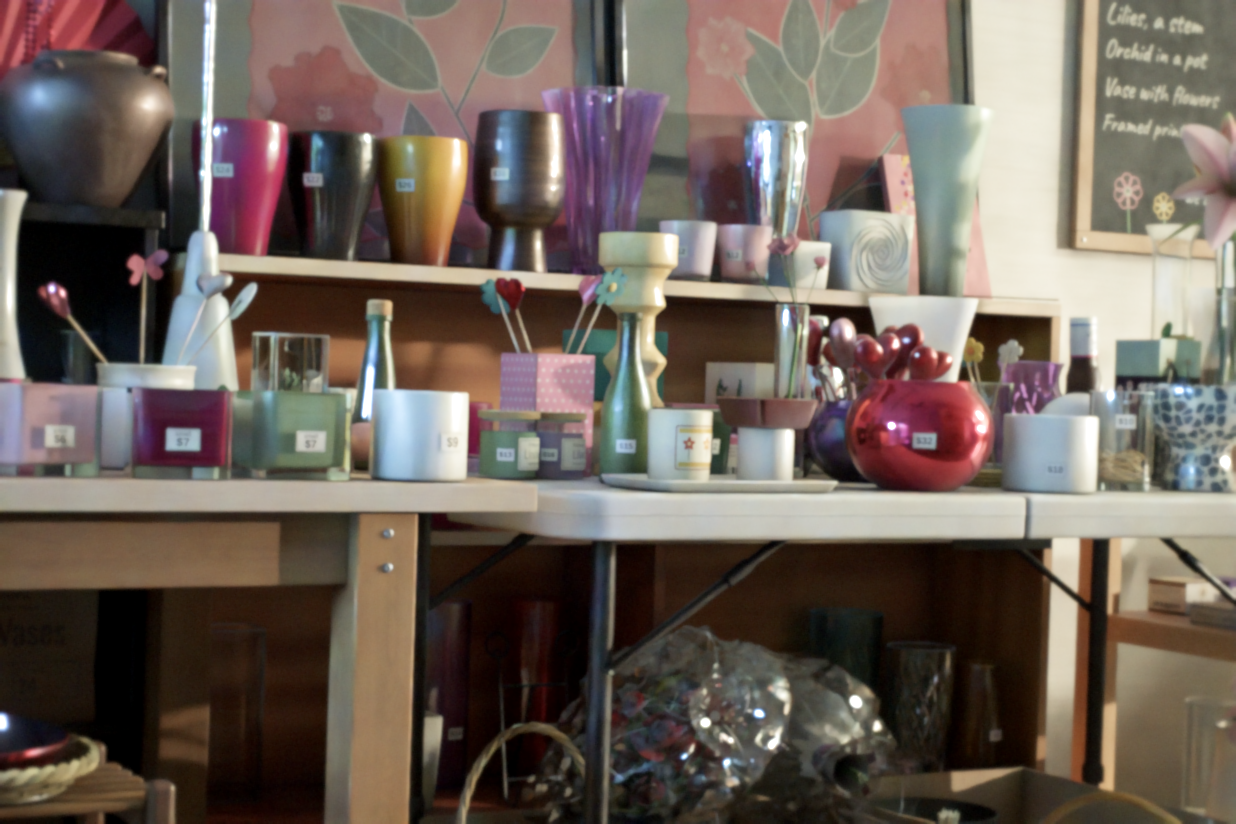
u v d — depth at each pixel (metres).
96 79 2.801
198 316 2.713
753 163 3.398
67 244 3.075
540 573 3.437
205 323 2.761
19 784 1.811
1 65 2.959
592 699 2.436
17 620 2.837
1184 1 4.040
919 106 3.459
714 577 3.586
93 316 3.085
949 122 3.445
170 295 2.921
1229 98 4.098
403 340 3.318
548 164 3.112
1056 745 3.955
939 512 2.588
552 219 3.142
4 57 2.961
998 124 3.858
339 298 3.268
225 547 2.181
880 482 2.678
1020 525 2.645
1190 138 3.257
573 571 3.423
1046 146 3.909
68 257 3.076
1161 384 2.927
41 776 1.820
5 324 2.530
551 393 2.749
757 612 3.626
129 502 2.107
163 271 2.950
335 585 2.271
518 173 3.096
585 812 2.440
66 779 1.874
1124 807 3.184
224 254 2.915
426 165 3.025
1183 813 3.079
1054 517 2.669
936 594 3.778
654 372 2.816
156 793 1.880
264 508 2.171
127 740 2.899
